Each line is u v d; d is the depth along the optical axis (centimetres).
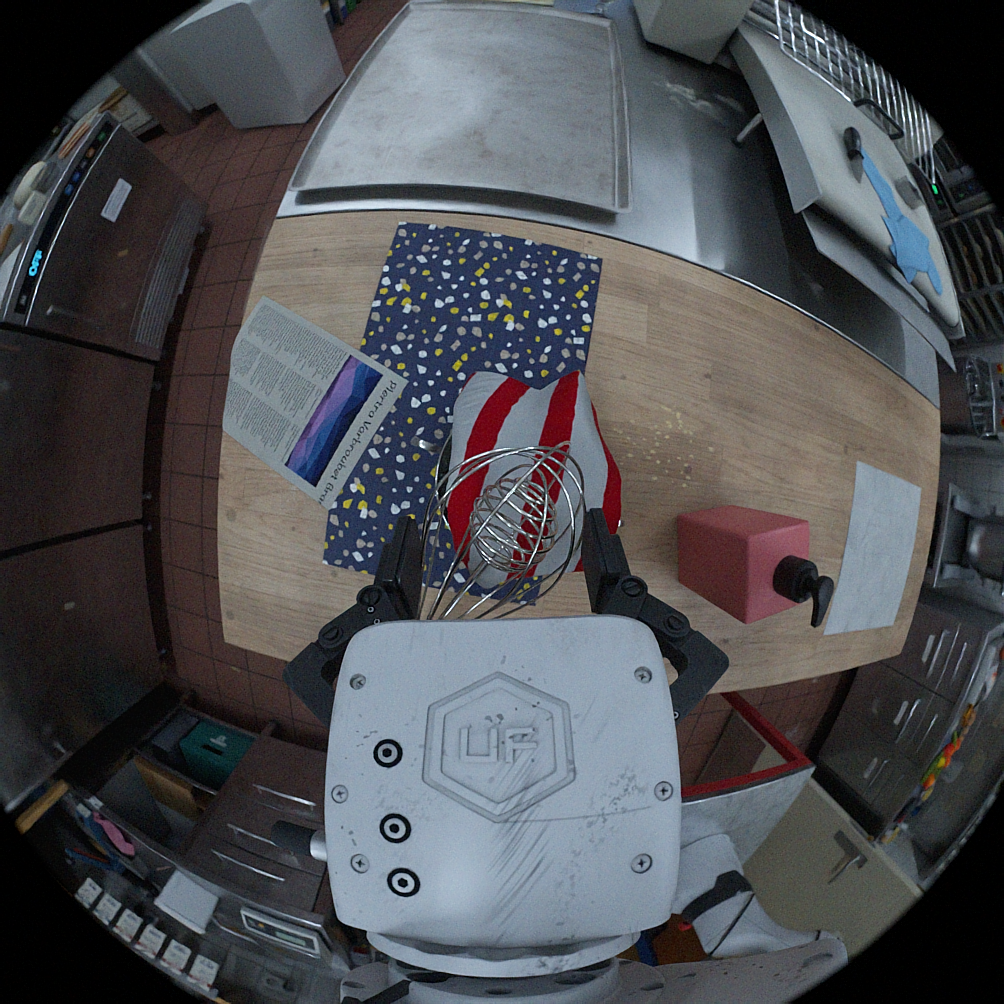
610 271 34.9
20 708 33.0
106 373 76.8
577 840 6.4
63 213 31.3
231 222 109.5
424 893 5.4
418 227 33.3
